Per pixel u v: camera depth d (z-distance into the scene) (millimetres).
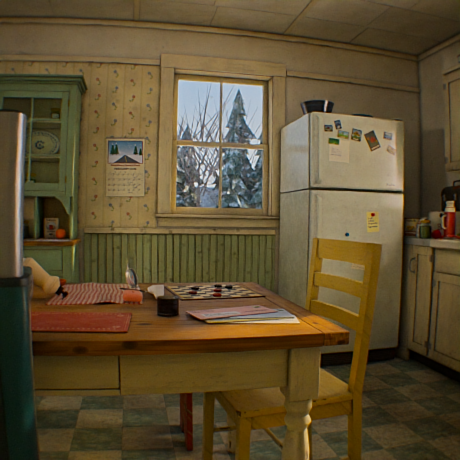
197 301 1469
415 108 3934
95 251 3372
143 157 3432
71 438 1930
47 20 3214
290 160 3386
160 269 3483
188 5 3110
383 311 3119
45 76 2922
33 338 946
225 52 3545
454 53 3424
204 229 3533
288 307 1390
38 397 2373
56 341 938
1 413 792
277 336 1044
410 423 2130
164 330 1073
